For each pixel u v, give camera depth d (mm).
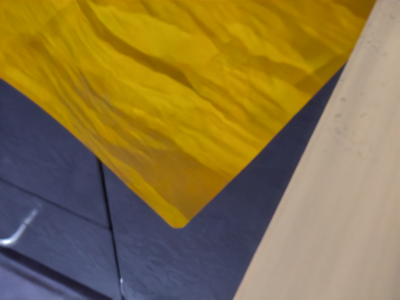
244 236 564
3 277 1041
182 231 616
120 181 600
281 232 103
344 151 116
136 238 683
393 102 127
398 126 122
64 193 686
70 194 680
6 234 895
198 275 677
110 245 735
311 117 404
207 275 666
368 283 96
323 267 98
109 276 818
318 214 105
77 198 679
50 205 732
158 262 704
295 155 441
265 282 96
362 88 129
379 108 125
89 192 653
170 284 736
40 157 647
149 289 782
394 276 97
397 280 97
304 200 108
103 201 654
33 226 815
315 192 109
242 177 494
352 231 103
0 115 618
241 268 615
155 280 749
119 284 827
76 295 1022
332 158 115
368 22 148
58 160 631
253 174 483
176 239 637
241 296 94
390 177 112
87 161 602
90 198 663
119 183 604
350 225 104
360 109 125
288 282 96
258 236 551
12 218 831
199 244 620
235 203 528
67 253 830
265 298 94
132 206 628
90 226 721
